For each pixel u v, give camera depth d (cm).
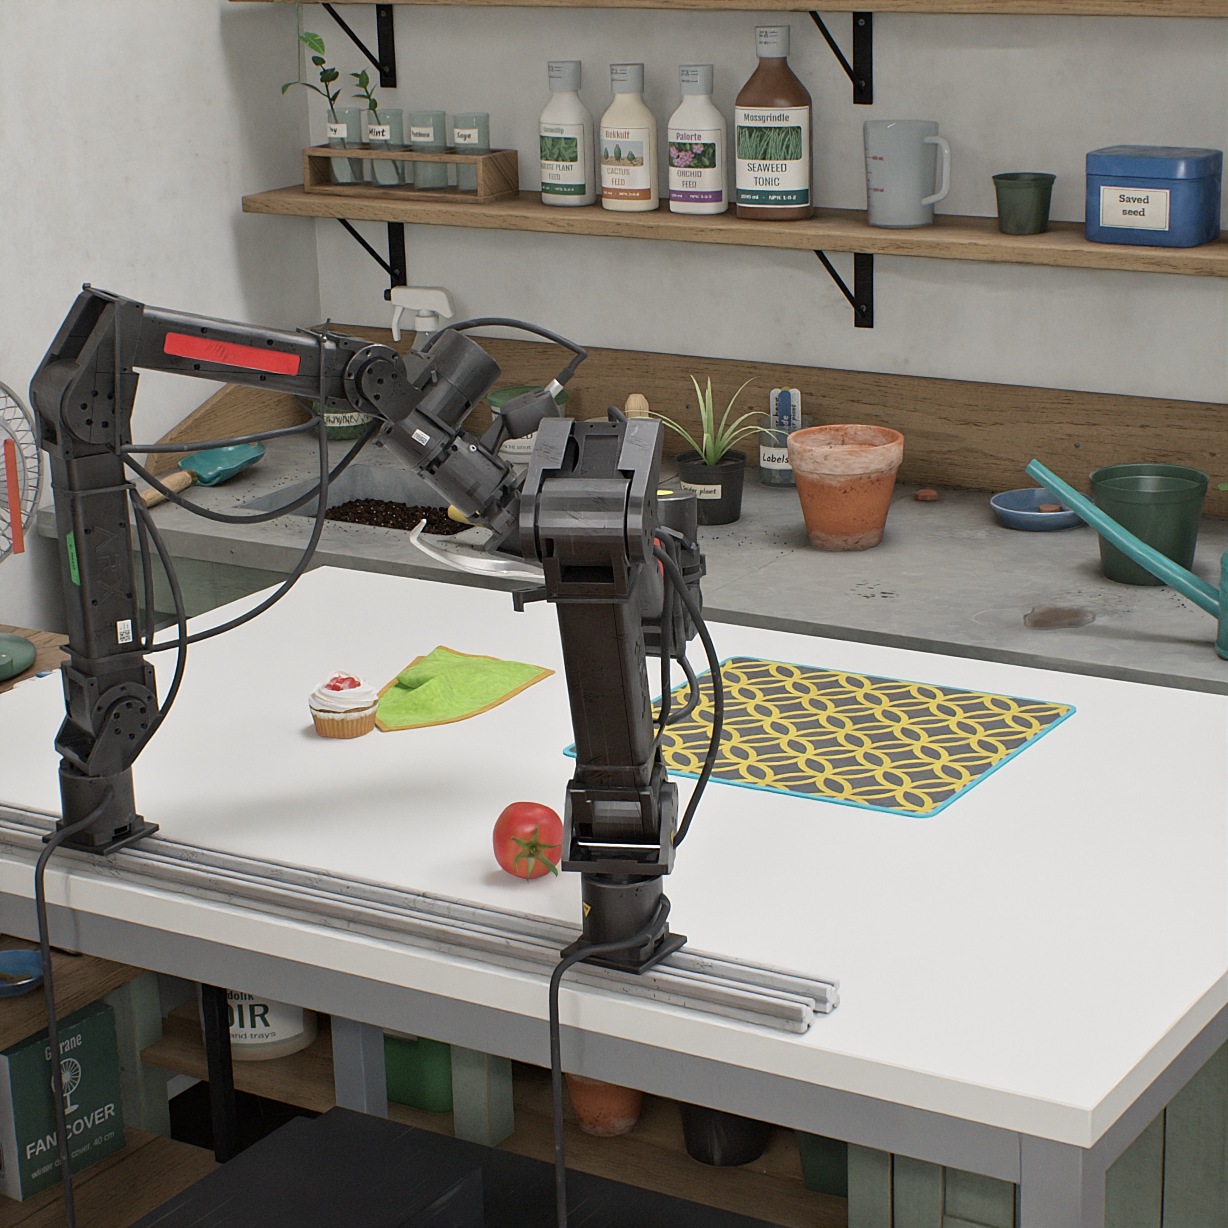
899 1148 197.0
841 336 356.7
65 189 353.5
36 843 236.0
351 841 238.7
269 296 390.6
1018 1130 190.2
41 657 326.9
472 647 292.0
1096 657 281.6
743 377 363.1
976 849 232.6
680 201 350.0
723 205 349.6
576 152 356.8
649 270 369.5
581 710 199.5
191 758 260.7
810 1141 329.3
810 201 342.7
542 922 215.7
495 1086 344.0
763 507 344.2
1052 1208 191.5
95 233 359.2
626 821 205.3
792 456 322.1
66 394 221.5
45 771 258.5
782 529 333.8
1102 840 233.7
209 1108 391.4
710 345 367.5
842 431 329.9
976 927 216.8
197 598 348.7
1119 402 335.9
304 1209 279.3
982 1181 307.9
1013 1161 192.2
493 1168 322.0
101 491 225.7
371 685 267.8
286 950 222.1
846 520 321.5
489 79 375.2
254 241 386.3
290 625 301.8
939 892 223.8
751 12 351.6
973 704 268.2
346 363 235.1
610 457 195.5
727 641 291.3
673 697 273.1
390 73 382.8
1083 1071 192.2
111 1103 342.8
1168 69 324.6
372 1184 283.9
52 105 349.7
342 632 298.7
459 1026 215.9
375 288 394.6
